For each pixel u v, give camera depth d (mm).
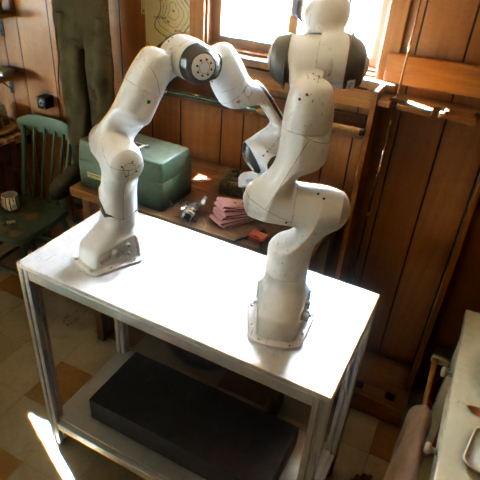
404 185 1947
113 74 2128
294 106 1081
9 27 2489
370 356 2352
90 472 1910
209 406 1883
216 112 2177
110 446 1839
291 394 1235
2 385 2226
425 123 1809
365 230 2110
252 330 1338
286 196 1187
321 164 1146
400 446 1400
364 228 1940
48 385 1809
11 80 2643
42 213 2585
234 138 2195
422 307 2153
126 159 1343
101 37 2032
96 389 2047
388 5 1691
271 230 1845
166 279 1514
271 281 1322
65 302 2704
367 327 1537
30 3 2364
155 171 1834
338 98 1883
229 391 2265
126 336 2192
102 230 1525
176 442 1749
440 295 1919
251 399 2235
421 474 1765
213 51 1342
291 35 1118
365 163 1855
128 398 1893
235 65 1433
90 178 2012
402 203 1984
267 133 1635
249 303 1428
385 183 1978
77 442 2012
